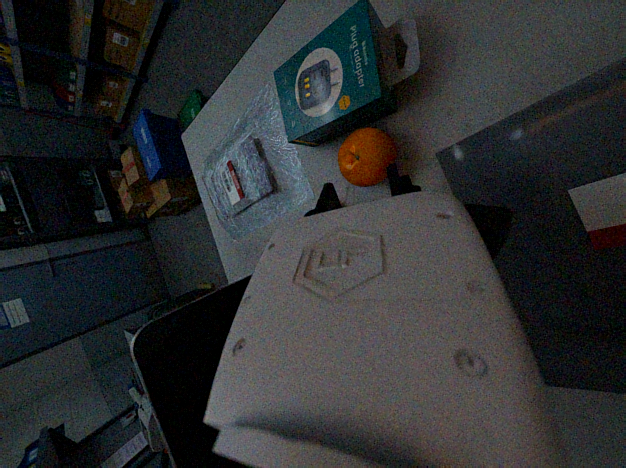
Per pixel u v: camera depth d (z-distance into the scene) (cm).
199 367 18.0
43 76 244.7
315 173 31.6
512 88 18.0
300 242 10.6
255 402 5.7
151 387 15.5
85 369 278.8
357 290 6.9
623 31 14.4
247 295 9.4
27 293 255.0
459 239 7.1
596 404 19.2
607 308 14.6
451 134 21.1
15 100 222.0
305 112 23.8
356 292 6.9
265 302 8.4
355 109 20.5
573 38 15.6
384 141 21.3
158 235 335.5
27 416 215.2
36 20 194.1
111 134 330.3
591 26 15.1
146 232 357.4
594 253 14.4
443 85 20.6
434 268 6.6
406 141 23.5
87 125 326.6
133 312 325.1
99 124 337.8
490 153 17.8
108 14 175.9
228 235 49.6
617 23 14.5
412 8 20.7
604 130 13.1
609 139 13.1
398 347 5.2
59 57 191.4
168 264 338.0
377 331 5.7
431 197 9.3
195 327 18.7
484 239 9.0
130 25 188.5
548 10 16.0
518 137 15.4
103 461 132.4
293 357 6.1
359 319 6.1
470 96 19.6
